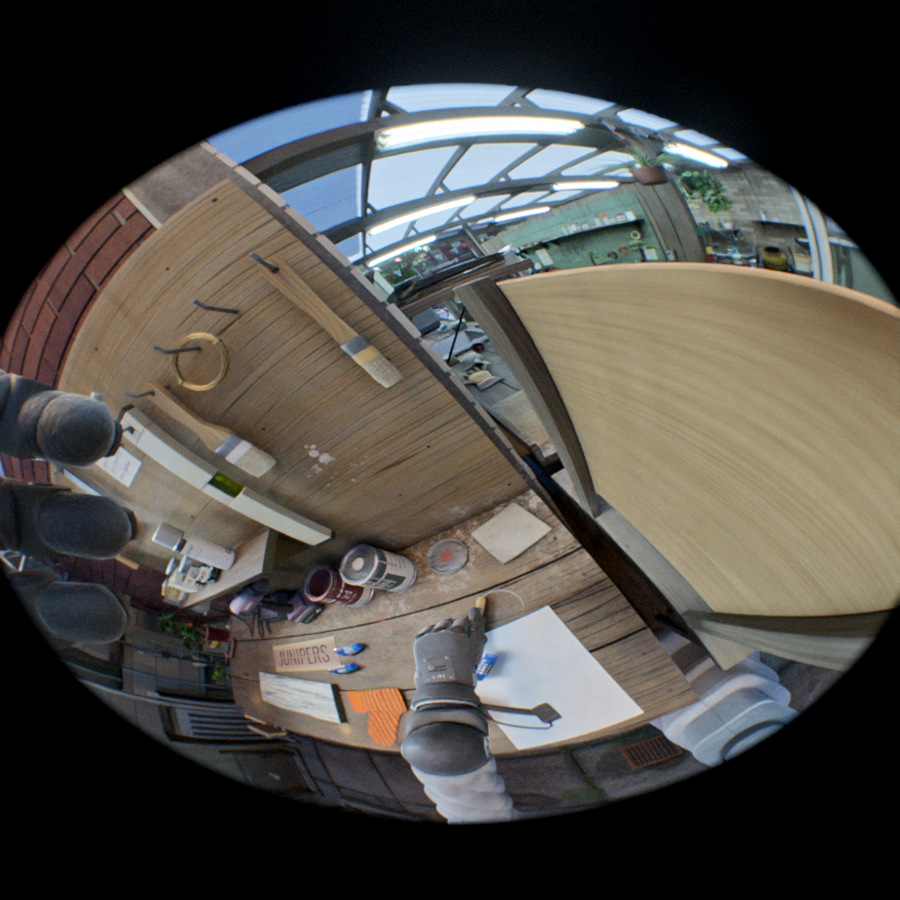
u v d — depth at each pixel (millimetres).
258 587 414
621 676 188
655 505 195
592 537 859
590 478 340
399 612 444
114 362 129
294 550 439
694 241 752
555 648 275
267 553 326
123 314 99
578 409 211
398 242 2604
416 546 566
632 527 404
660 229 869
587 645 257
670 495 158
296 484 359
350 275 221
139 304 105
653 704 119
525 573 411
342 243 2242
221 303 161
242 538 405
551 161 781
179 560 395
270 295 179
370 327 243
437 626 254
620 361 111
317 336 231
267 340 213
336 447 337
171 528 280
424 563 520
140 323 122
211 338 166
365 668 349
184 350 159
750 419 59
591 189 1643
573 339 131
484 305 148
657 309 64
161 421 213
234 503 285
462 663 185
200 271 121
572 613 313
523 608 356
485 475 465
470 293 144
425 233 2571
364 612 475
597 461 267
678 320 60
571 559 387
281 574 537
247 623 589
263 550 330
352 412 309
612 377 129
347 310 221
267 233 122
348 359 261
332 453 342
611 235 1280
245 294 166
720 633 118
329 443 330
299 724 207
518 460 530
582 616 301
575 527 1205
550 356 175
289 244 142
